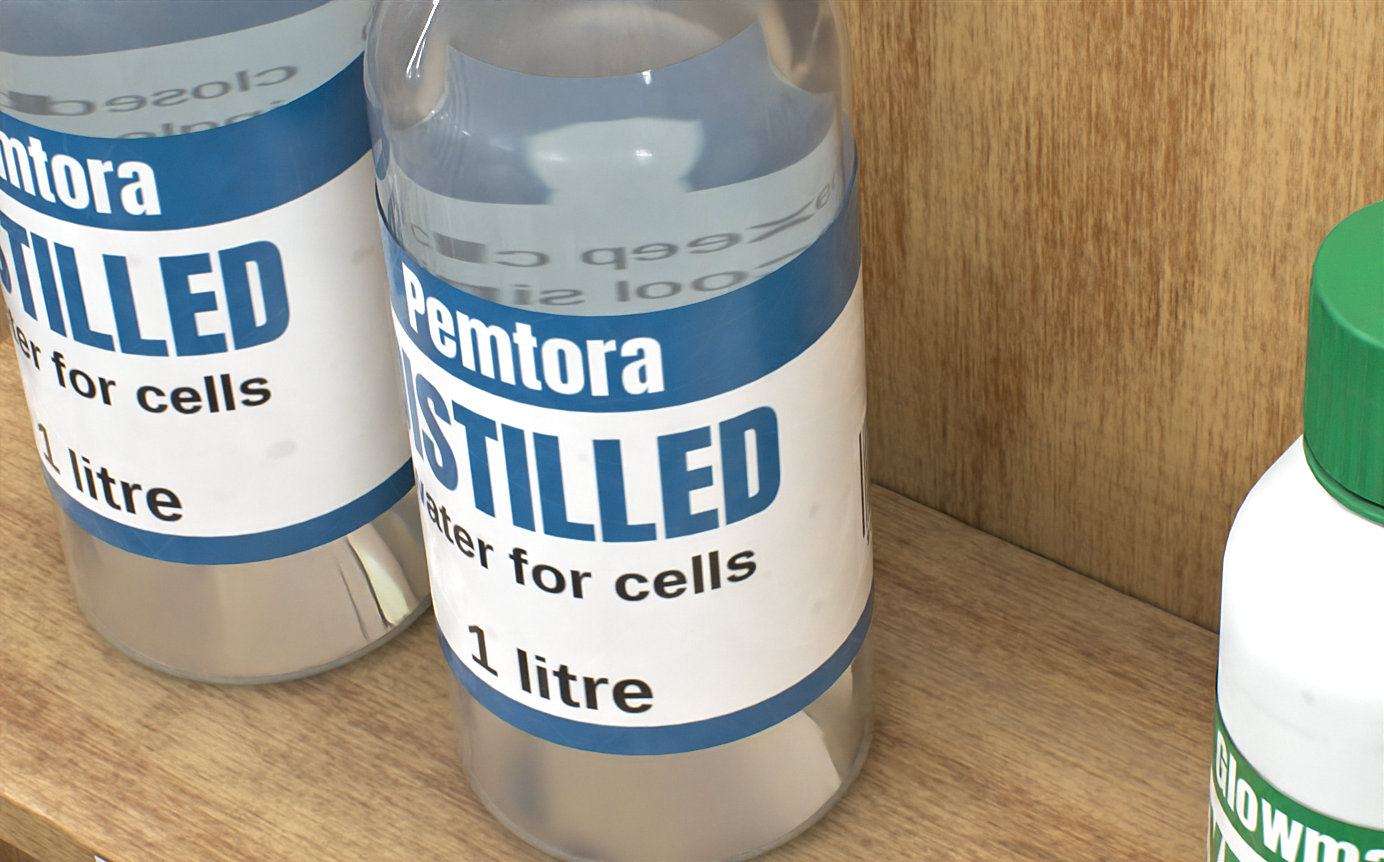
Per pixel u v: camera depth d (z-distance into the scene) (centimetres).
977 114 73.1
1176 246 71.8
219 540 74.4
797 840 73.6
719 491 66.5
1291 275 70.4
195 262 70.0
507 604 68.8
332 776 75.6
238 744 76.4
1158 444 75.3
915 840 73.4
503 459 66.4
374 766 75.7
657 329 63.8
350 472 74.4
